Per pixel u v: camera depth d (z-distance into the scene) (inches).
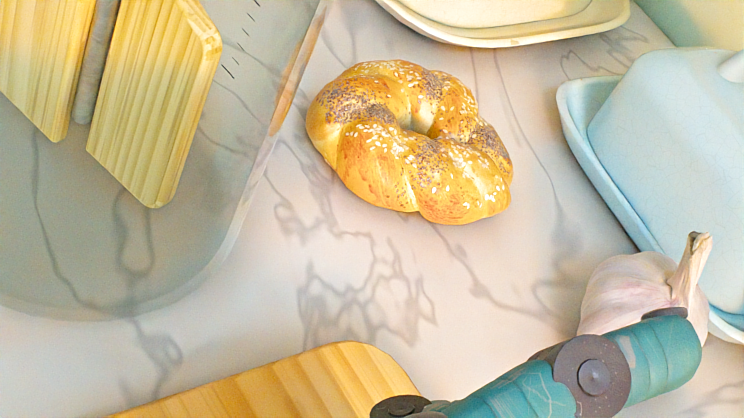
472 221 17.60
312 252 16.35
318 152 17.91
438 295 16.69
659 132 18.76
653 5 25.59
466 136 18.10
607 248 18.94
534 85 21.59
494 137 18.29
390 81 18.15
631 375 7.91
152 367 13.94
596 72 22.81
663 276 16.15
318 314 15.57
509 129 20.27
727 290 18.13
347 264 16.44
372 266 16.60
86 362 13.62
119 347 13.96
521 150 19.96
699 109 18.28
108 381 13.55
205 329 14.67
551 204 19.20
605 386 7.74
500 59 21.78
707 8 24.30
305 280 15.92
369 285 16.31
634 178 19.37
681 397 17.07
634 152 19.31
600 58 23.27
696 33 24.71
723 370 17.88
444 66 20.89
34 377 13.19
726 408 17.27
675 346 8.05
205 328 14.68
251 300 15.30
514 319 16.92
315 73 19.31
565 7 22.97
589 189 19.92
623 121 19.50
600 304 16.11
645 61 19.23
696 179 18.17
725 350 18.25
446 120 18.12
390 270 16.68
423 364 15.64
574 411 7.64
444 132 18.06
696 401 17.13
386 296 16.28
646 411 16.58
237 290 15.33
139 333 14.23
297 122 18.23
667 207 18.78
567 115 20.11
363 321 15.79
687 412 16.89
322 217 16.93
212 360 14.36
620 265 16.41
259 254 15.94
